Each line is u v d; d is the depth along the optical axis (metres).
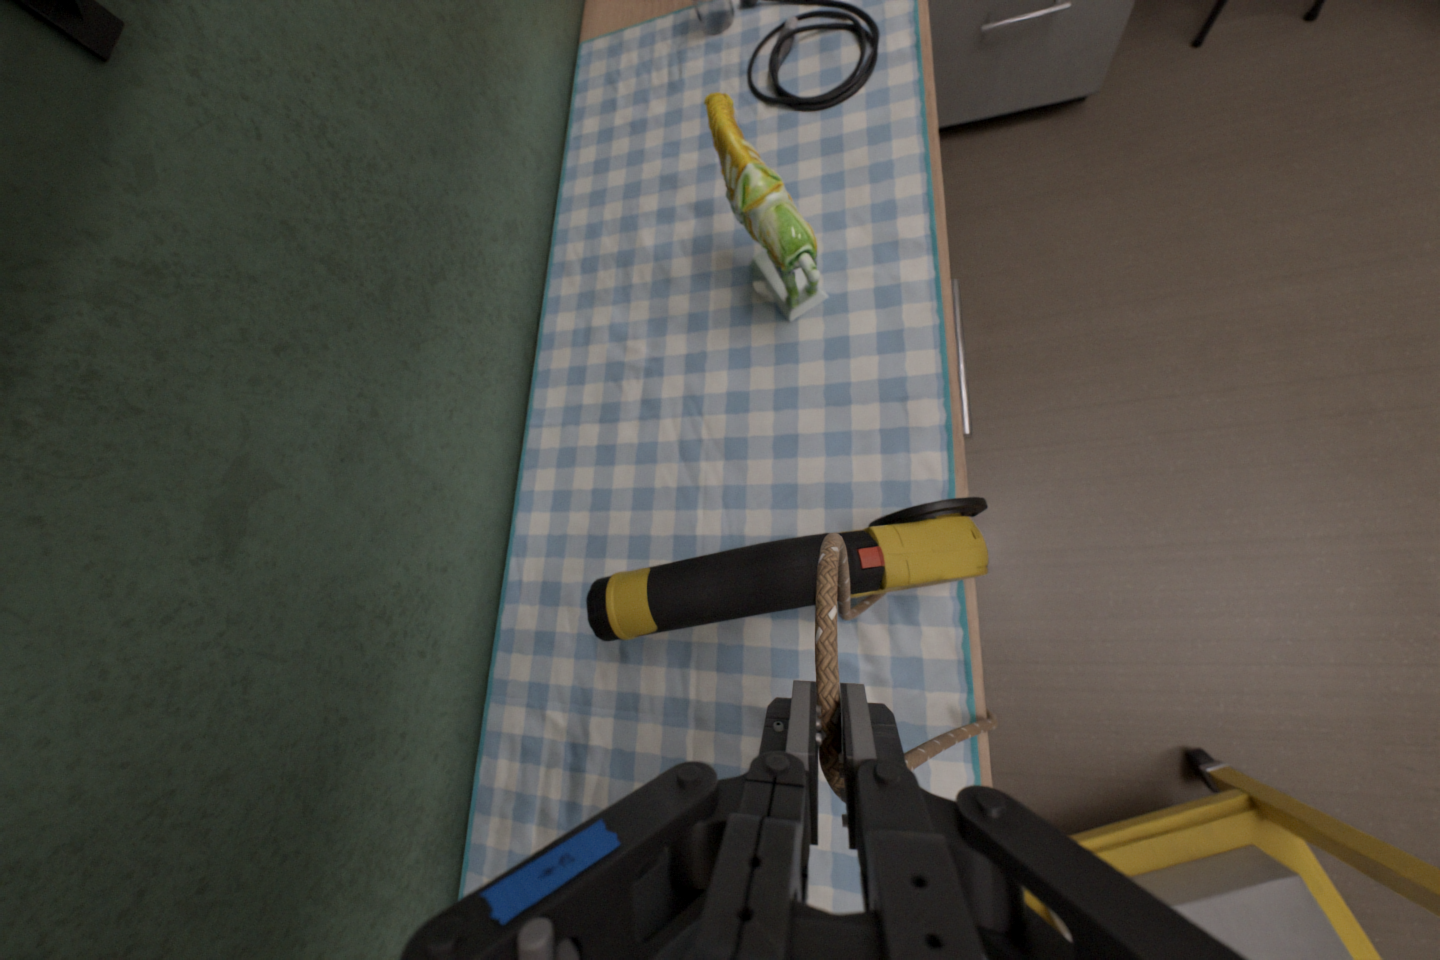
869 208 0.462
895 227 0.449
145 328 0.256
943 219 0.438
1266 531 1.066
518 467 0.512
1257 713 1.001
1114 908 0.077
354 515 0.353
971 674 0.349
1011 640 1.154
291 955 0.306
